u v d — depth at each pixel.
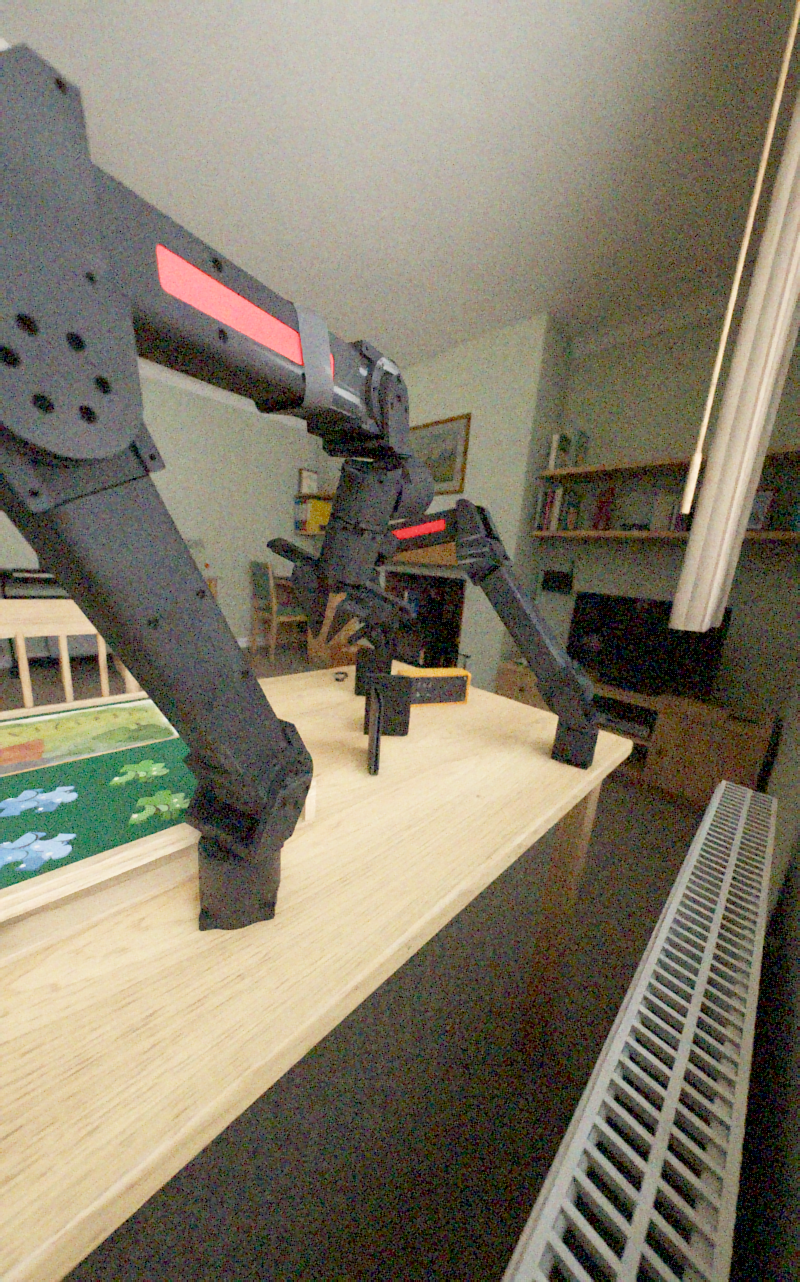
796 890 0.462
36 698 2.450
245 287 0.210
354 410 0.304
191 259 0.185
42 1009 0.236
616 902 1.279
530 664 0.613
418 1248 0.600
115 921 0.294
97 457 0.154
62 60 1.174
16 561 2.869
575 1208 0.190
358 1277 0.571
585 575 2.434
